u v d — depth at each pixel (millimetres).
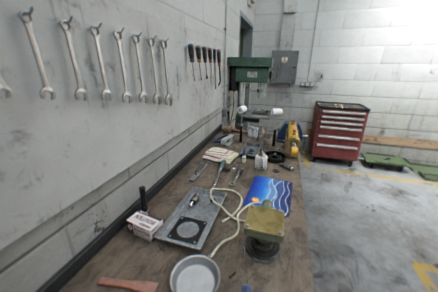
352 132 3122
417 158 3440
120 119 783
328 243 1908
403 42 3043
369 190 2727
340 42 3252
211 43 1616
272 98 3805
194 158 1497
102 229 780
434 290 1542
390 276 1629
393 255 1806
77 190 642
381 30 3070
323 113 3157
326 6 3166
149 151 984
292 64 3412
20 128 486
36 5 493
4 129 459
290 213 959
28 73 490
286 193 1104
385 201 2513
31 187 521
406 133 3376
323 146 3305
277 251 736
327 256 1779
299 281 659
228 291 627
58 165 578
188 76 1295
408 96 3219
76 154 626
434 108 3177
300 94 3648
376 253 1819
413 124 3312
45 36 516
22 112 487
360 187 2790
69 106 590
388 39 3079
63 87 569
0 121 452
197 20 1386
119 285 631
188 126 1374
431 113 3206
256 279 663
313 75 3499
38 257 576
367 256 1789
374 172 3187
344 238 1966
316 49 3372
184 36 1191
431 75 3069
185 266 681
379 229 2084
